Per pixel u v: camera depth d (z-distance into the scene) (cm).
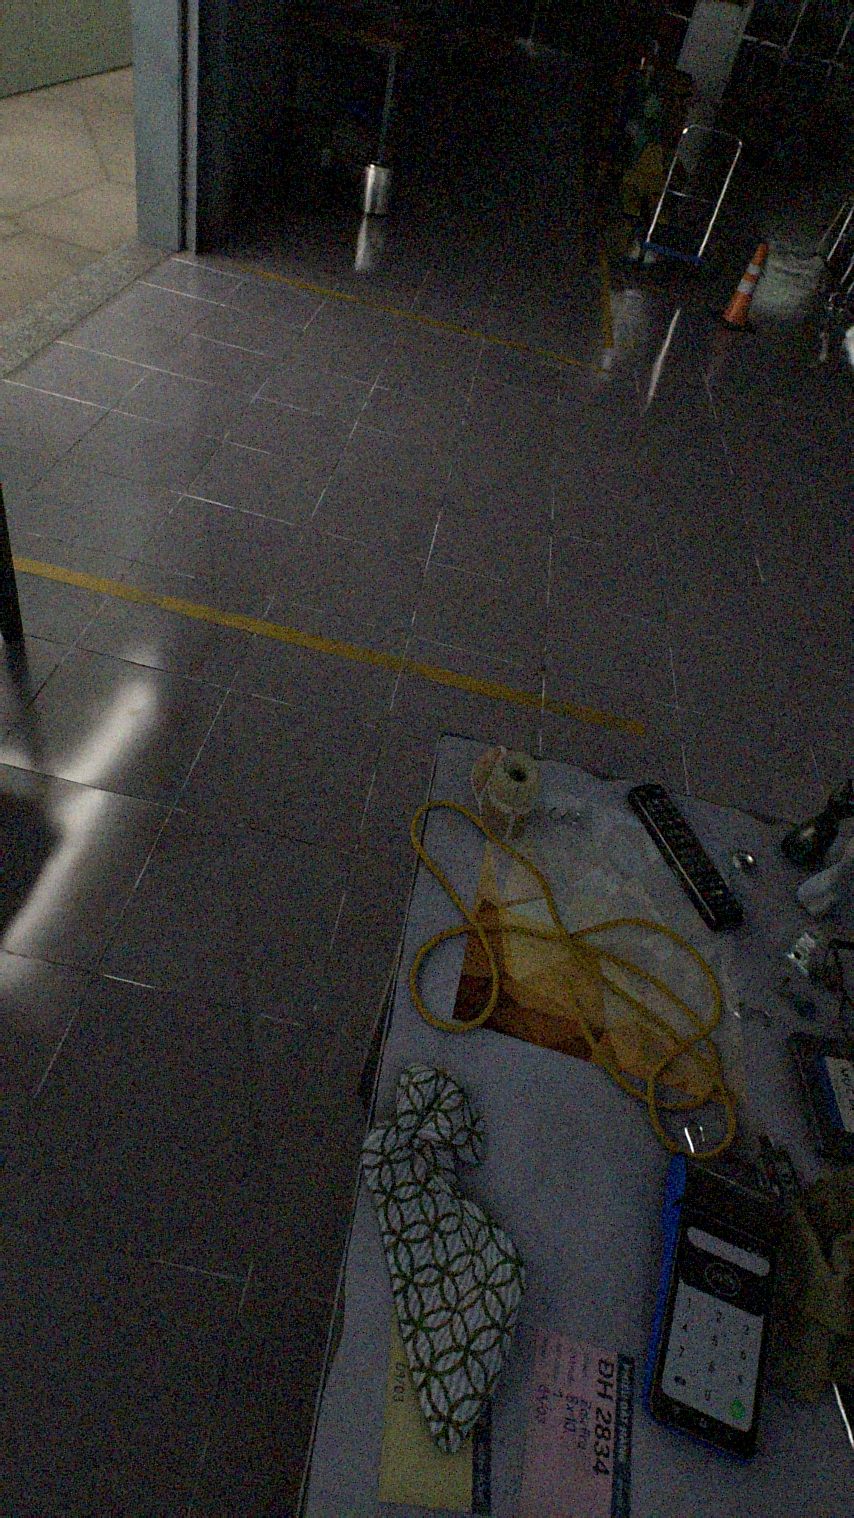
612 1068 76.1
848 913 96.6
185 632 231.8
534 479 342.3
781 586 323.4
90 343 342.7
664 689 260.7
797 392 493.8
